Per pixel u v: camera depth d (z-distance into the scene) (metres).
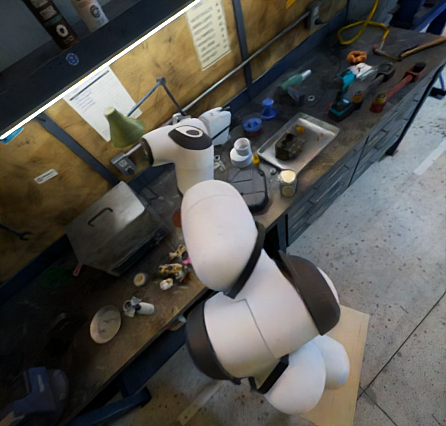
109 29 0.652
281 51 1.431
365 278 1.660
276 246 1.511
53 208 1.101
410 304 1.525
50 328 0.939
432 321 1.457
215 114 0.655
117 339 0.992
